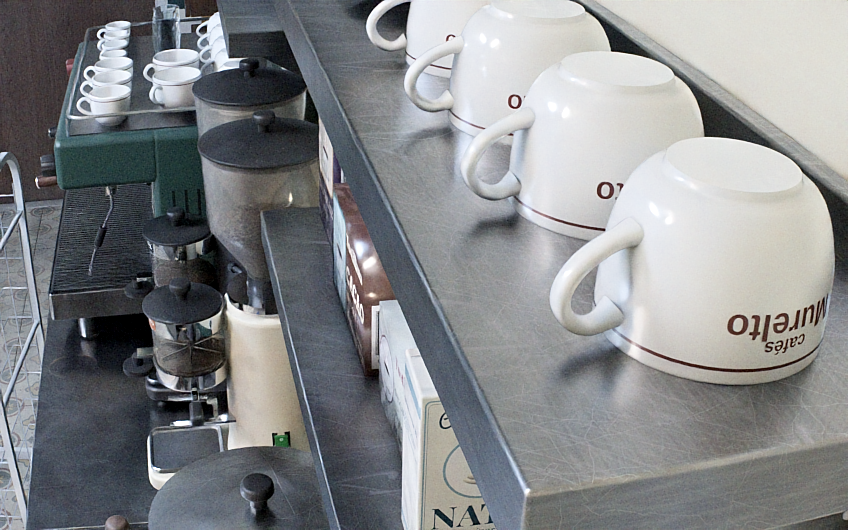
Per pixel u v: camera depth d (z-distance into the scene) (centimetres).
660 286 39.4
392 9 86.4
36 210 479.5
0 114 462.4
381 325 96.8
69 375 205.7
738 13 60.8
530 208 51.3
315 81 74.9
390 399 95.6
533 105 50.7
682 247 38.6
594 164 48.6
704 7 64.9
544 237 50.2
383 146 59.4
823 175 51.0
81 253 222.8
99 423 192.5
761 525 37.8
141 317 226.8
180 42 250.0
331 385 102.3
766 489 36.9
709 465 35.6
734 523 37.3
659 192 39.7
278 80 179.8
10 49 449.6
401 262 50.3
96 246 208.6
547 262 48.0
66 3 447.2
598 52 53.2
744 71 61.0
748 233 37.9
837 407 38.5
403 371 88.6
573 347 41.8
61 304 208.7
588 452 35.9
